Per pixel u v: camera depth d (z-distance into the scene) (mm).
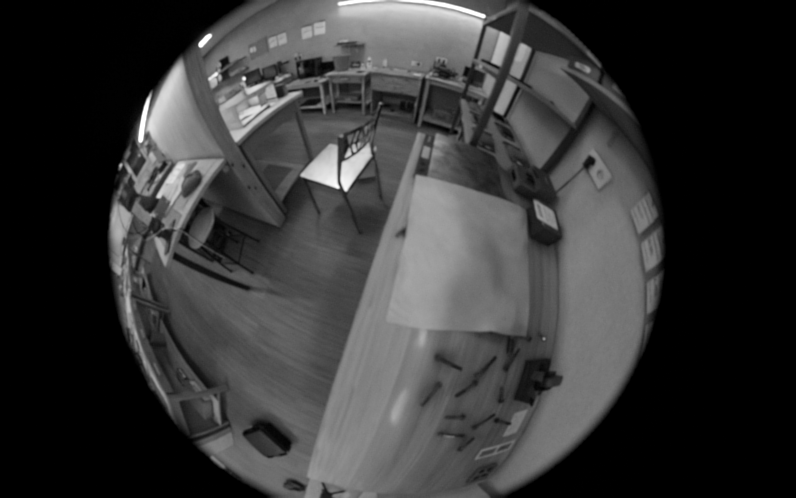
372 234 1414
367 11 781
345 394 264
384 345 317
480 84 1572
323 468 137
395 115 2143
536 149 622
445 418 225
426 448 198
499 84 325
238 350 906
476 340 324
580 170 307
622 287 114
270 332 1029
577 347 214
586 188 301
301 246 1332
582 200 327
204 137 450
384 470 155
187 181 442
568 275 364
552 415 135
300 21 784
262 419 648
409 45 1323
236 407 621
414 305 353
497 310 344
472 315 347
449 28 884
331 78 1654
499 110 1097
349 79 1661
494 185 481
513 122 862
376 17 895
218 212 1417
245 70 1487
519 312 345
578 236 344
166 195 499
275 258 1272
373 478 133
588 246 290
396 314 343
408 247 405
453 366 282
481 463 135
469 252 376
